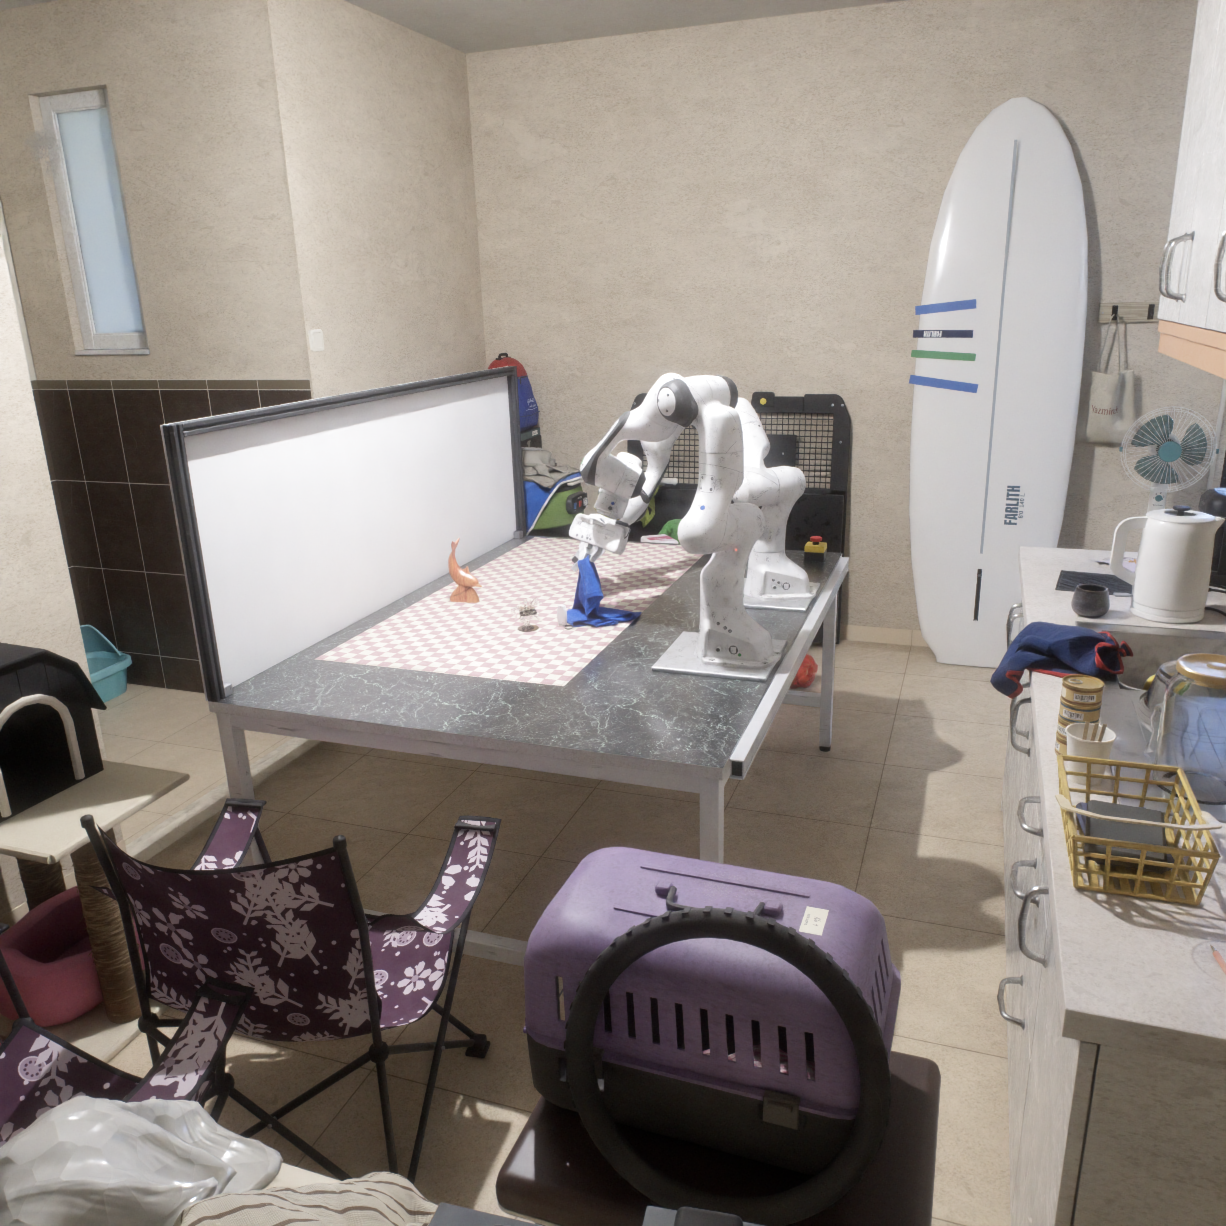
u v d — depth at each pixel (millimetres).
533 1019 1364
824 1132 1248
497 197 4938
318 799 3555
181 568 4388
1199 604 2349
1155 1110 1119
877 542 4815
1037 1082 1527
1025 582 2722
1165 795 1567
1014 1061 1966
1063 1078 1241
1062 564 2886
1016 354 4219
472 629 2888
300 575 2723
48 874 2695
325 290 3915
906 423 4607
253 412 2452
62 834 2232
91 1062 1855
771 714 2309
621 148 4669
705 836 2076
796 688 4410
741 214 4577
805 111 4360
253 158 3685
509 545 3861
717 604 2514
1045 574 2792
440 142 4627
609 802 3474
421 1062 2311
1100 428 4264
